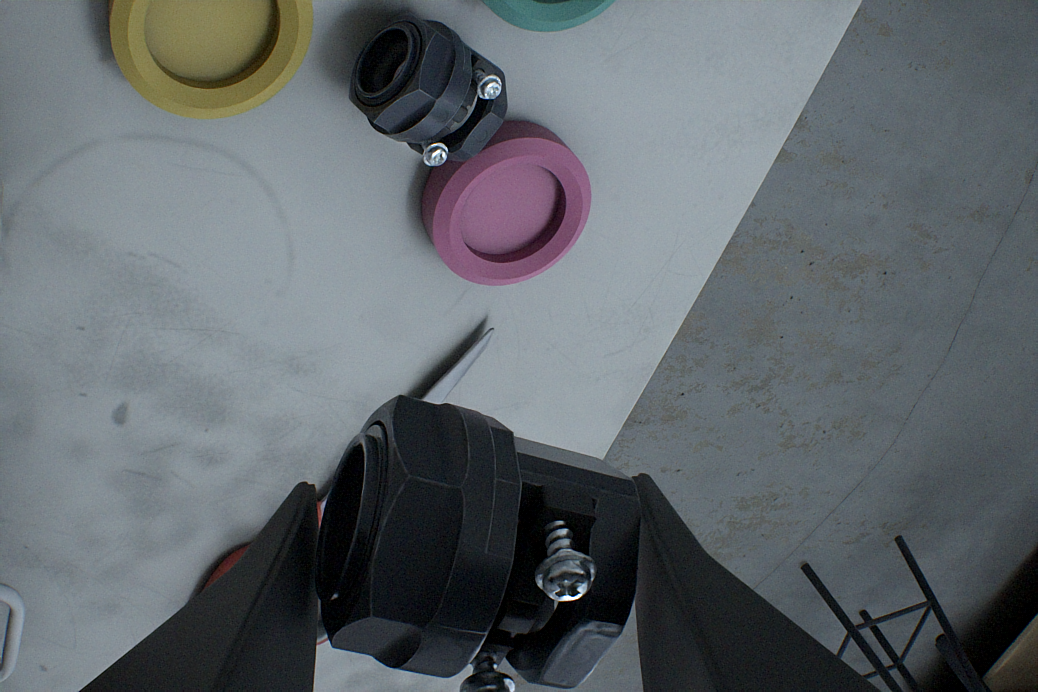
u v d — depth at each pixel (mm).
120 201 363
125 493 440
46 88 330
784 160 1678
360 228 406
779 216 1746
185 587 485
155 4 318
